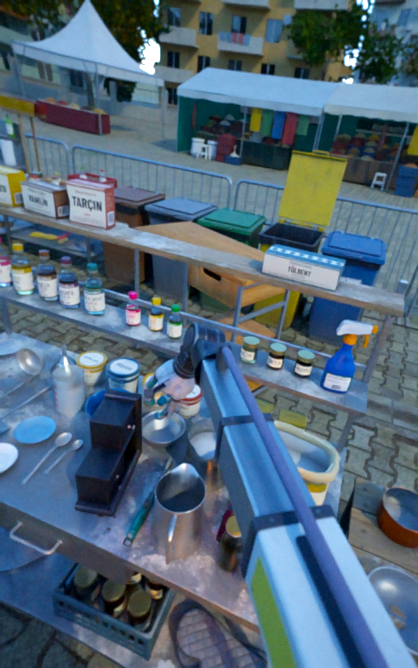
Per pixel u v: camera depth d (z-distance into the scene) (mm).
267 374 1172
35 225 4816
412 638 926
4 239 4893
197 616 1349
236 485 492
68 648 1486
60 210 1225
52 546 1093
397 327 4137
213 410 621
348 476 2312
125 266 4063
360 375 3254
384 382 3217
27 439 1233
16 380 1468
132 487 1131
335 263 1008
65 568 1483
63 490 1098
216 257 1120
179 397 854
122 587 1324
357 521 1152
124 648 1307
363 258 3126
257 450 507
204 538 1027
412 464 2463
